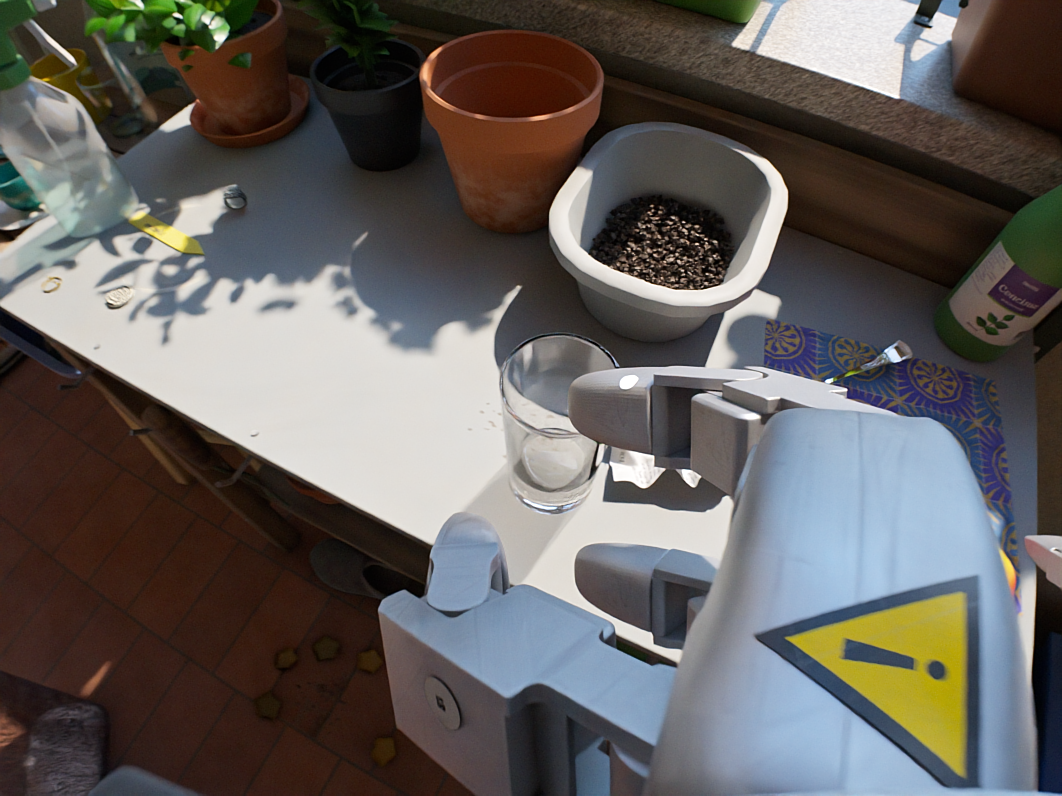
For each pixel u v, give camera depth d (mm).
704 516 403
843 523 67
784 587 63
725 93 524
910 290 532
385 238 536
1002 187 469
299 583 1174
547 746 82
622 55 523
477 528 135
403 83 506
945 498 68
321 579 1161
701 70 502
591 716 74
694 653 64
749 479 86
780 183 473
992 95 438
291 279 505
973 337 469
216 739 1004
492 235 543
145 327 471
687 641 70
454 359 465
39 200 690
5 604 1099
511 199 499
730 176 511
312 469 409
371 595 1134
